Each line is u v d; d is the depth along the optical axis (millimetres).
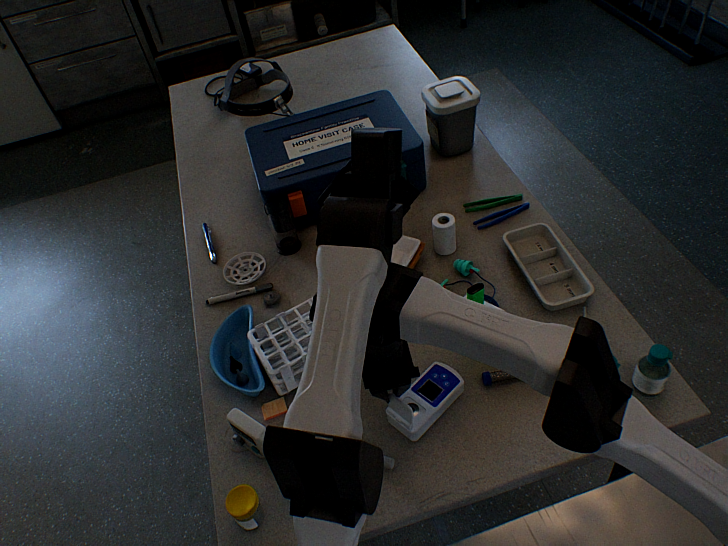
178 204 2778
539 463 867
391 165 649
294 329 1110
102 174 3054
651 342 976
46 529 1770
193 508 1745
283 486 573
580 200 2386
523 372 639
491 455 886
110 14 3032
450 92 1314
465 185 1319
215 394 1037
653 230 2217
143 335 2245
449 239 1151
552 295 1069
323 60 1826
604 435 635
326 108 1394
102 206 2860
